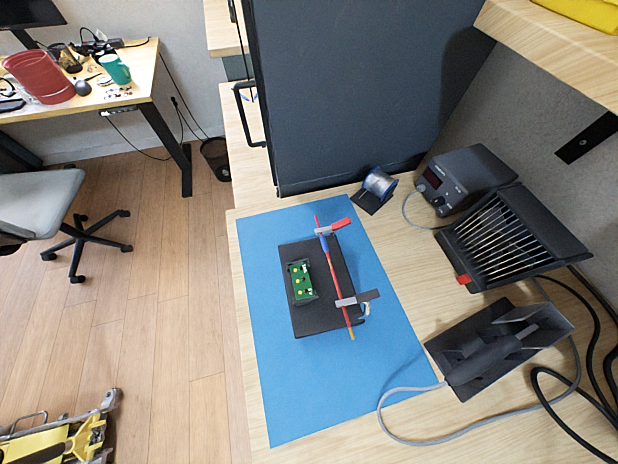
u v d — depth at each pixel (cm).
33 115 93.8
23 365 111.2
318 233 34.5
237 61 90.7
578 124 36.2
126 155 186.5
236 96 33.9
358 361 33.0
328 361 33.1
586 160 36.2
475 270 37.0
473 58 37.6
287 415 30.0
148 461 93.2
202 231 148.6
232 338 116.1
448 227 40.3
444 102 44.1
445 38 33.6
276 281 39.2
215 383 106.4
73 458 94.0
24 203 104.4
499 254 33.5
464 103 54.2
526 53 22.6
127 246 138.3
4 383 107.6
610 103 18.1
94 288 130.3
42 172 113.8
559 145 39.0
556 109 38.3
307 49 30.3
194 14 128.9
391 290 38.2
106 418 100.4
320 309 35.4
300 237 43.5
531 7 23.3
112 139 178.0
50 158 177.2
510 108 45.0
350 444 28.7
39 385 107.0
